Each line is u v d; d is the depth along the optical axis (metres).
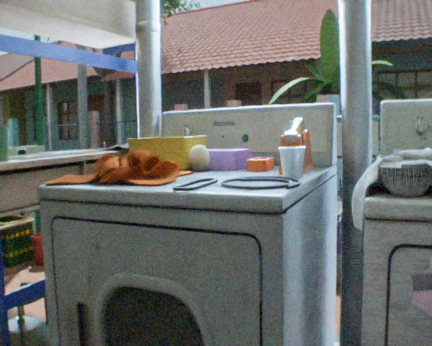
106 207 0.974
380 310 0.717
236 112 1.497
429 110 1.209
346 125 1.294
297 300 0.910
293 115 1.399
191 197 0.862
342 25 1.281
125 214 0.950
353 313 1.319
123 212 0.952
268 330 0.816
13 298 1.148
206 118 1.545
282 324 0.804
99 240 0.992
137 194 0.923
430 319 0.679
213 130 1.524
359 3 1.240
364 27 1.248
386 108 1.269
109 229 0.975
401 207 0.683
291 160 1.029
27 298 1.195
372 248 0.716
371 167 0.802
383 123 1.266
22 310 1.379
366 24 1.252
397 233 0.695
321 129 1.349
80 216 1.014
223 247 0.845
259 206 0.798
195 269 0.879
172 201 0.884
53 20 1.313
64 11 1.318
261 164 1.232
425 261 0.677
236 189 0.879
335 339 2.095
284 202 0.796
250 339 0.835
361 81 1.259
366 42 1.255
